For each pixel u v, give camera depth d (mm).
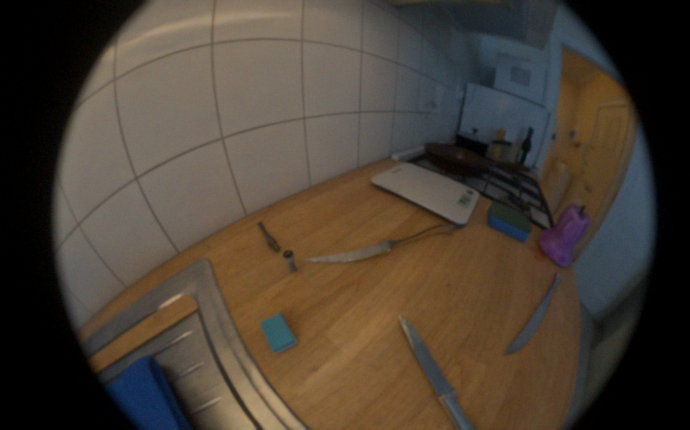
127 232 123
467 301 178
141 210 139
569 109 1209
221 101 175
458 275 209
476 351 127
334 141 369
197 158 188
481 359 119
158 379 57
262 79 199
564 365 64
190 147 172
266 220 291
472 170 437
